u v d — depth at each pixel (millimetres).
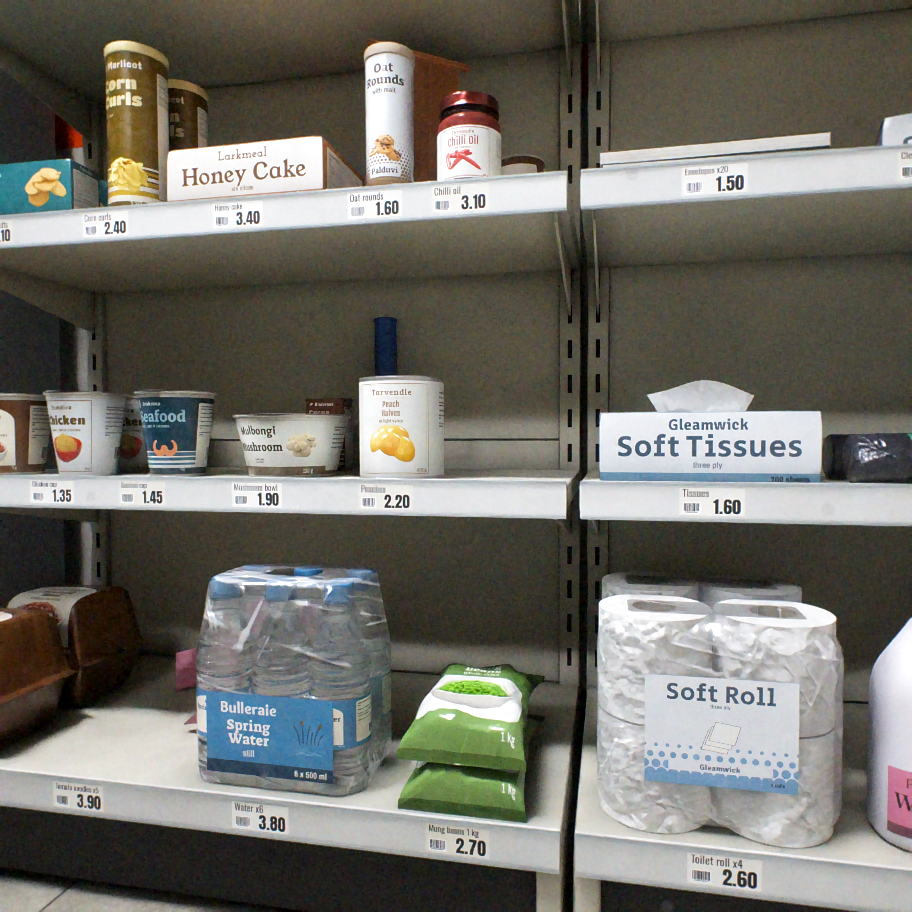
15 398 908
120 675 1012
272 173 795
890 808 623
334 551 1105
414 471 784
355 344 1087
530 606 1044
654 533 1005
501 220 776
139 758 800
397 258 942
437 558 1071
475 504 746
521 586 1046
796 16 931
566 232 823
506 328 1038
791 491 682
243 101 1111
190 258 938
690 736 635
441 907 699
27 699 844
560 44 996
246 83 1103
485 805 672
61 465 882
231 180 806
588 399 1007
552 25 949
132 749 823
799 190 671
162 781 747
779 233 830
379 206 756
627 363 1004
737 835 643
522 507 736
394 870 708
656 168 697
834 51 936
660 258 947
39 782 758
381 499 766
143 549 1174
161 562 1168
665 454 722
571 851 812
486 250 903
